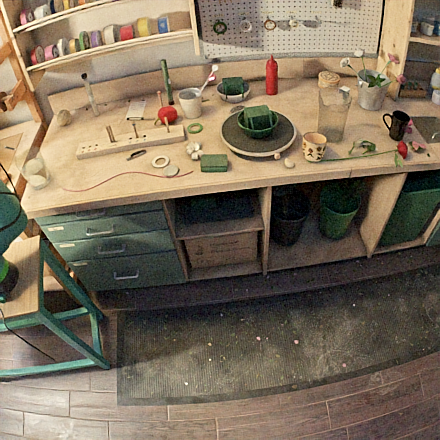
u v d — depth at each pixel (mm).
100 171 1341
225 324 1842
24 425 1483
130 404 1590
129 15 1322
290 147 1331
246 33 1437
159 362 1731
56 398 1605
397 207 1605
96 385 1660
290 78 1656
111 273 1751
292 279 1977
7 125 1688
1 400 1570
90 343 1818
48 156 1447
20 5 1132
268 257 1946
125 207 1371
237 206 1687
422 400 1416
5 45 1228
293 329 1786
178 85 1642
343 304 1840
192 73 1596
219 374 1670
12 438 1420
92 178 1321
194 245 1770
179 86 1647
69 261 1650
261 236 1779
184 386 1641
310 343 1725
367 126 1388
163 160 1343
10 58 1318
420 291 1815
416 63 1562
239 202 1701
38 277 1187
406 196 1531
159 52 1512
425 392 1438
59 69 1493
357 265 1984
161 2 1293
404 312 1752
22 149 1514
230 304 1914
